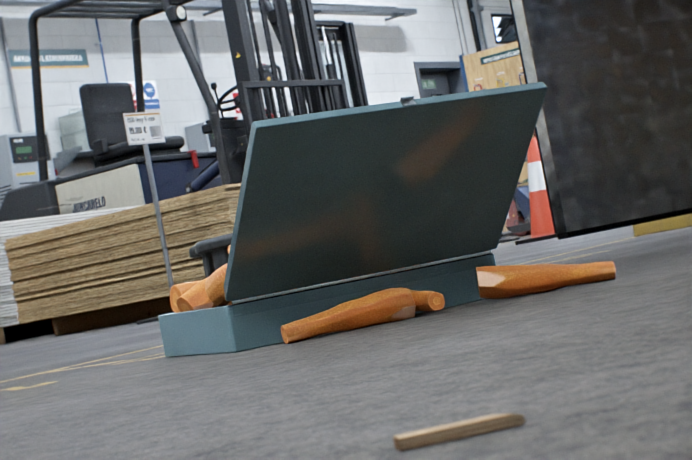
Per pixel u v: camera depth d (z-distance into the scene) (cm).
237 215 164.1
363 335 155.9
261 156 159.1
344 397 88.9
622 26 228.8
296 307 175.6
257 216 164.7
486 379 83.3
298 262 172.7
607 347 88.4
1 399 162.9
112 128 1032.2
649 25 230.4
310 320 169.2
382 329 160.8
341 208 170.1
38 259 571.2
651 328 95.6
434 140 169.8
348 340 151.7
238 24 912.3
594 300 138.8
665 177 228.9
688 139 230.9
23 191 1016.0
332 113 160.5
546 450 52.9
